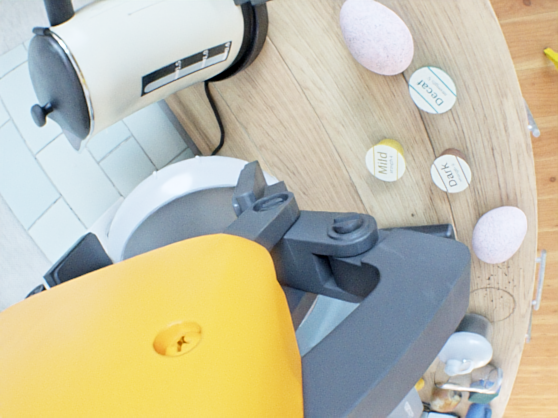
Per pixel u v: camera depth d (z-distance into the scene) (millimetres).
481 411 593
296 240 69
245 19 271
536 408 1895
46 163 344
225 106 416
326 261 71
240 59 331
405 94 274
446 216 344
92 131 219
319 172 414
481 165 272
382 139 327
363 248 60
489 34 176
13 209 307
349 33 212
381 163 317
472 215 319
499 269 340
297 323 74
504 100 210
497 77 200
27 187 323
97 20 169
